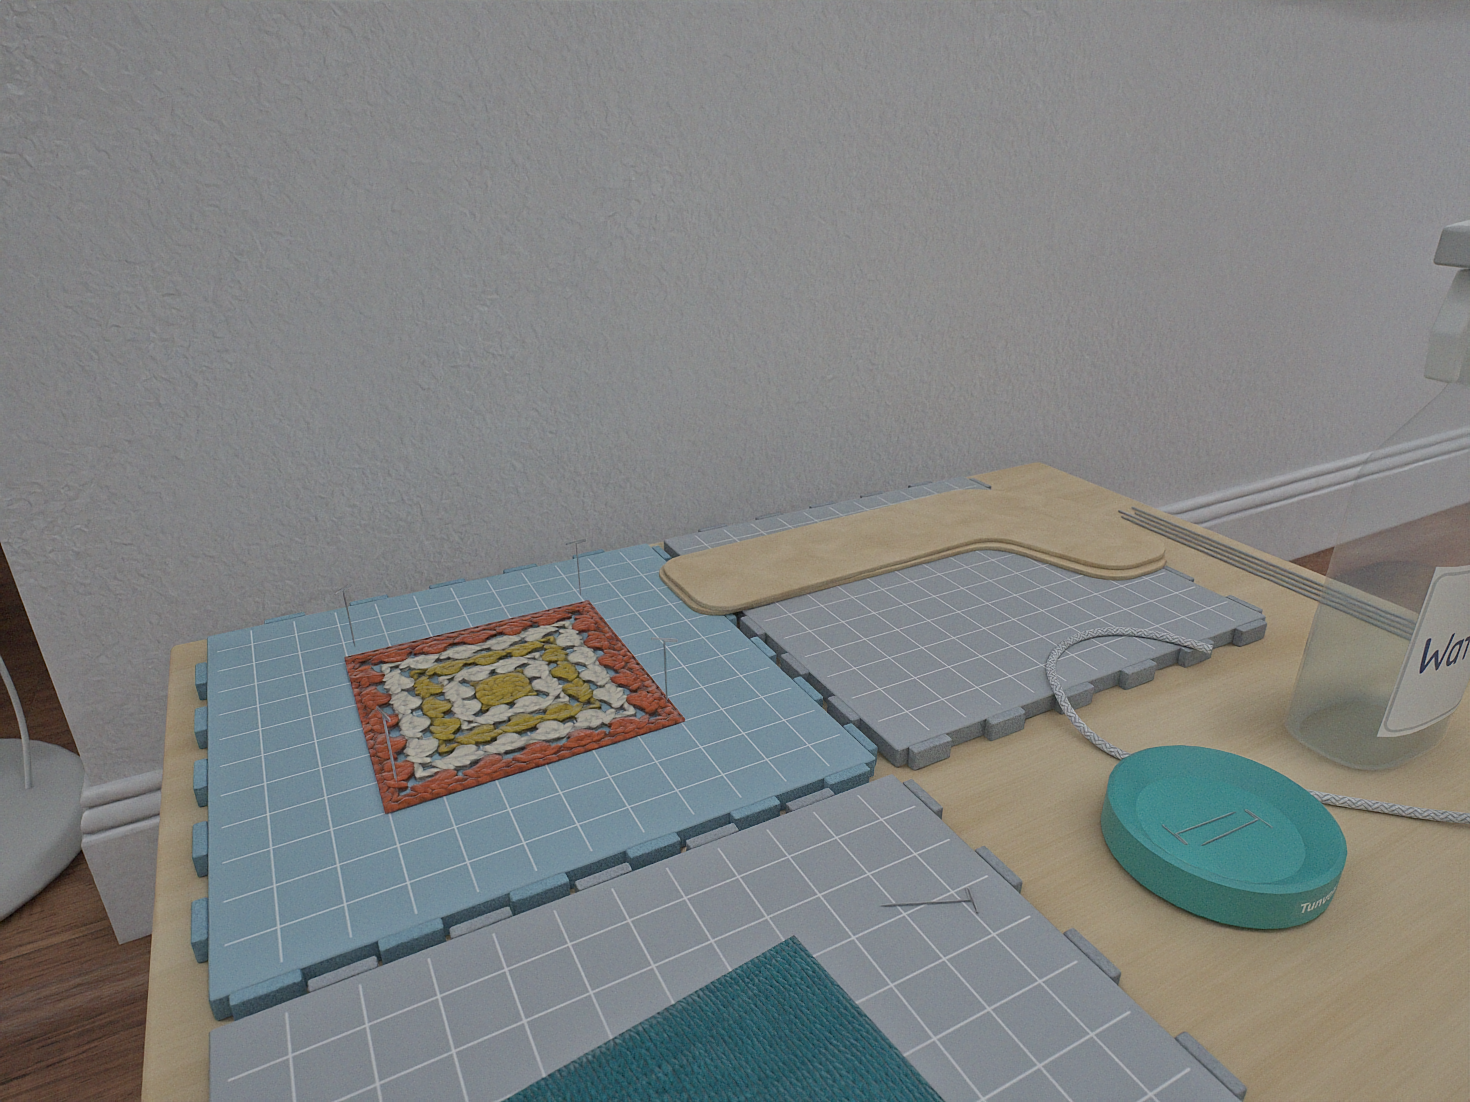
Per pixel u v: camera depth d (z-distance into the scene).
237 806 0.420
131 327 0.563
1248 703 0.516
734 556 0.646
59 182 0.522
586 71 0.633
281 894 0.372
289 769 0.444
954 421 0.916
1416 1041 0.325
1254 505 1.209
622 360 0.724
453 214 0.626
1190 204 0.962
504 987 0.332
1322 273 1.114
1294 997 0.342
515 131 0.625
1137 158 0.903
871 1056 0.304
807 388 0.817
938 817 0.414
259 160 0.563
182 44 0.525
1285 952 0.360
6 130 0.503
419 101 0.592
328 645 0.551
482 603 0.600
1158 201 0.938
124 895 0.677
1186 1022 0.332
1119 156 0.891
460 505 0.705
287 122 0.562
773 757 0.453
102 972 0.667
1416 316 1.249
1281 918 0.365
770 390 0.800
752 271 0.749
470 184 0.624
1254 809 0.416
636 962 0.342
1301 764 0.467
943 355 0.878
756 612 0.588
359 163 0.589
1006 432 0.957
